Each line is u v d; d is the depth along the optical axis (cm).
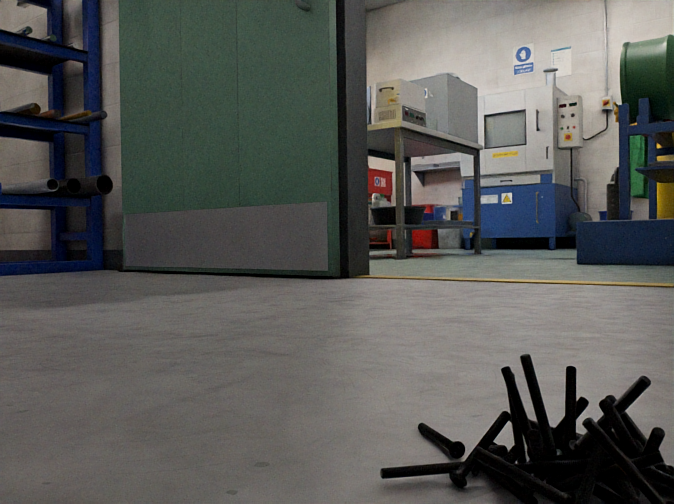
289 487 32.1
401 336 81.0
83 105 296.8
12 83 341.4
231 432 41.5
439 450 37.3
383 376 57.7
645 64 258.2
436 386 53.5
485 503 29.7
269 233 210.9
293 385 54.7
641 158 558.6
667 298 121.9
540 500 29.9
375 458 36.2
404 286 163.9
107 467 35.2
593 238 265.6
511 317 97.9
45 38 264.3
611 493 28.9
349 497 30.7
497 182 570.7
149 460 36.3
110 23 281.1
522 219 558.1
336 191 196.3
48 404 49.1
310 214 199.6
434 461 35.5
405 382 55.2
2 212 353.0
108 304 128.2
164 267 247.0
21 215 338.8
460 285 164.1
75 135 302.0
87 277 228.9
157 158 247.7
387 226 370.7
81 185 267.9
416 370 60.1
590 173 597.1
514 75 640.1
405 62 719.8
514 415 34.3
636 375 56.0
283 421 43.9
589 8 592.1
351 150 202.7
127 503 30.3
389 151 465.1
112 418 45.1
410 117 382.8
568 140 538.1
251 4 213.1
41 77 321.2
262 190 212.5
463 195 593.0
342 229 202.8
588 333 80.5
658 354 65.5
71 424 43.6
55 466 35.4
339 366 62.6
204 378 58.0
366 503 30.0
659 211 339.6
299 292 150.5
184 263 239.1
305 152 200.2
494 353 68.1
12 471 34.6
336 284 174.9
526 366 31.1
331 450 37.7
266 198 211.4
